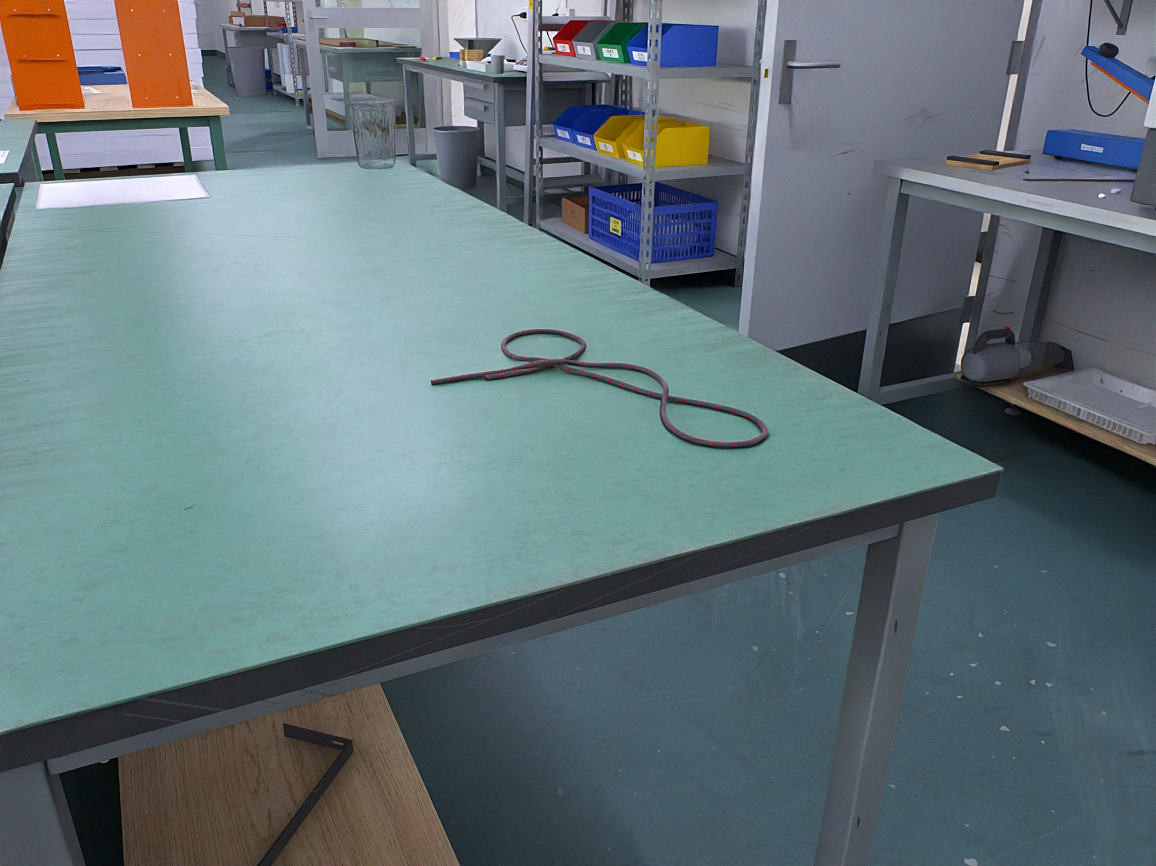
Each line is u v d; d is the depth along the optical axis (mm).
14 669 539
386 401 904
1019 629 1874
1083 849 1386
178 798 1217
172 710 535
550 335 1087
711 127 4124
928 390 2643
